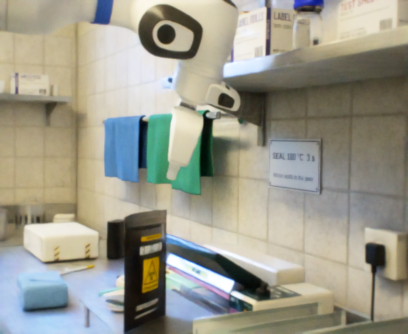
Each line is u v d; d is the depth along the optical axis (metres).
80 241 2.132
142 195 2.322
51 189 3.124
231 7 0.998
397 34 0.777
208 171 1.706
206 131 1.709
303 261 1.400
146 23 0.977
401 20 0.883
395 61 0.919
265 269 1.279
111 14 1.073
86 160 3.017
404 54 0.845
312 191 1.358
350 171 1.253
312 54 0.935
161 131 1.906
